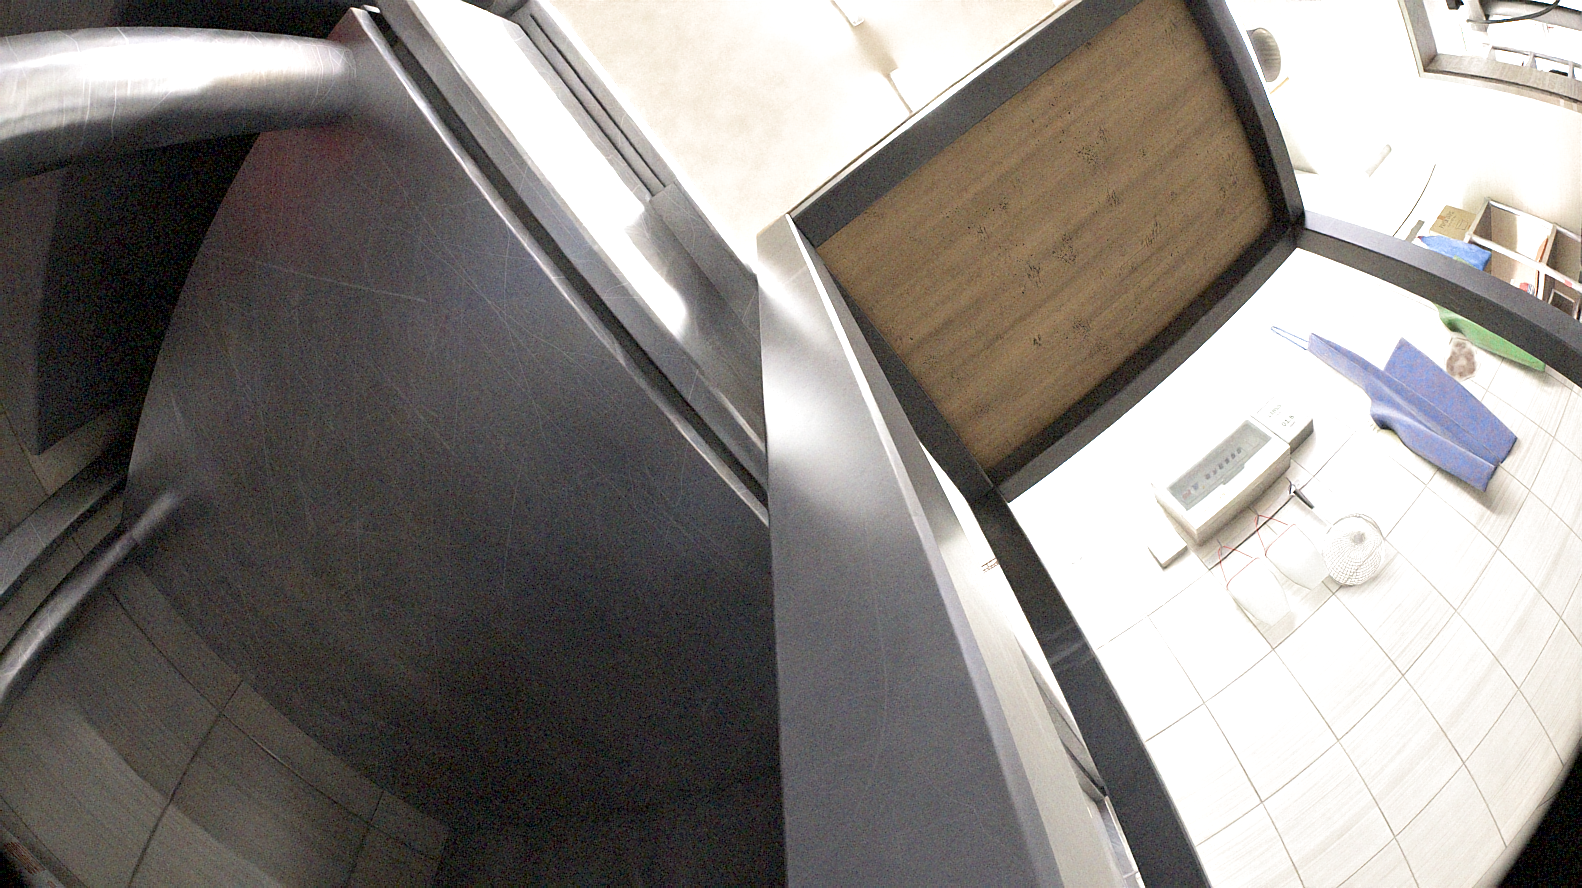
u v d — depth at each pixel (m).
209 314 0.204
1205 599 0.991
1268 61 1.997
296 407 0.224
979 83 0.338
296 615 0.286
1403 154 1.673
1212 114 0.363
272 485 0.242
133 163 0.153
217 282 0.198
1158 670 0.947
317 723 0.351
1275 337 1.357
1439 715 0.296
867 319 0.399
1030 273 0.416
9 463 0.166
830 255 0.410
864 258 0.411
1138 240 0.406
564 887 0.307
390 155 0.184
